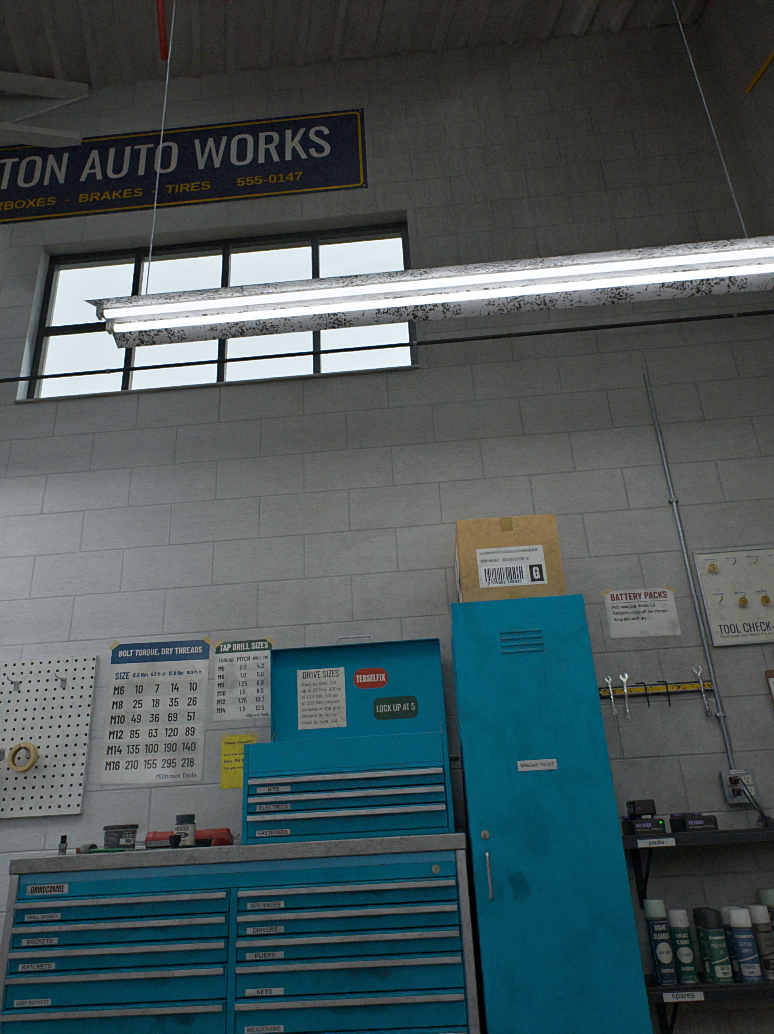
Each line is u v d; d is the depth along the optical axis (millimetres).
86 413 3584
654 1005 2486
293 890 2178
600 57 4275
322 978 2107
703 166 3897
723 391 3369
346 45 4359
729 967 2305
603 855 2172
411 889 2178
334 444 3414
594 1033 2006
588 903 2127
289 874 2219
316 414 3484
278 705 2927
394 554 3182
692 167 3900
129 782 2895
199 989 2120
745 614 2958
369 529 3236
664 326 3529
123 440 3509
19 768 2876
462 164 4032
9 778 2917
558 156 4002
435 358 3556
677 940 2406
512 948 2097
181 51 4340
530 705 2353
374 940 2134
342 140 4165
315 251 3975
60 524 3360
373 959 2094
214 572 3212
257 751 2449
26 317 3845
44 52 4303
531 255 3754
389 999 2053
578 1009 2030
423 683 2914
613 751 2807
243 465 3407
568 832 2202
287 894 2198
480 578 2604
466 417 3417
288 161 4134
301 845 2236
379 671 2940
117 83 4501
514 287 2572
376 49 4391
